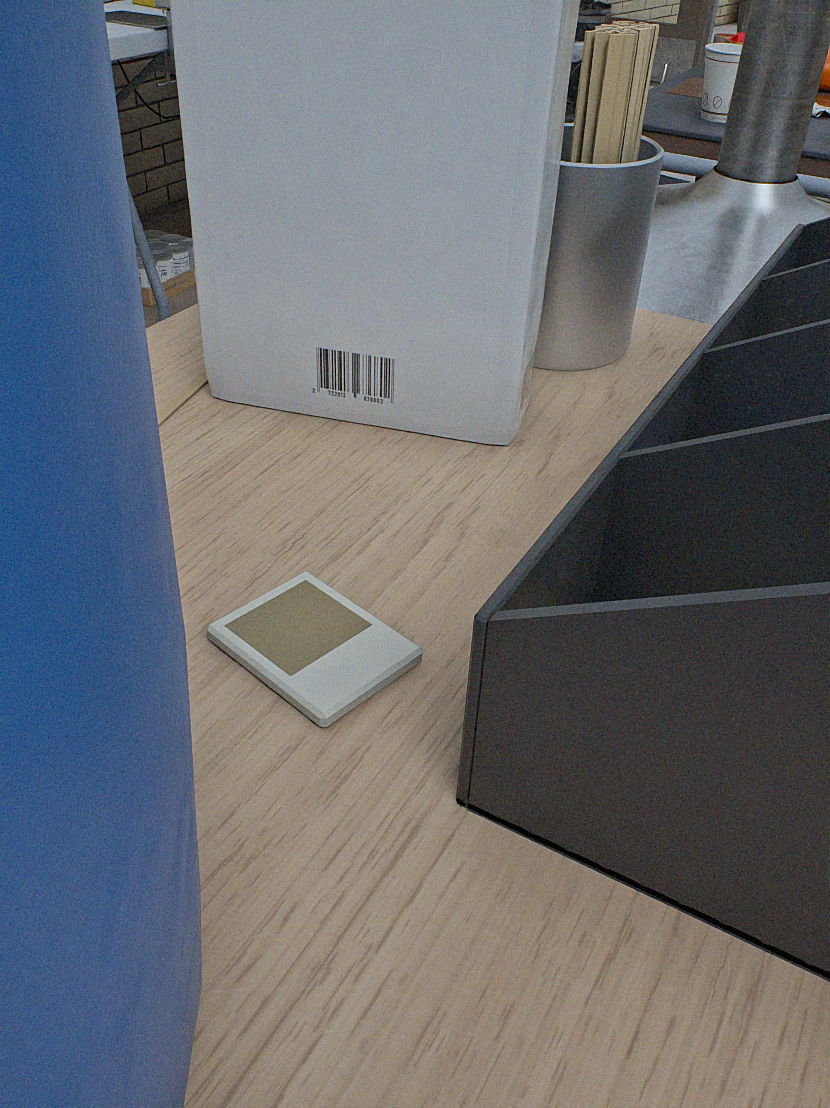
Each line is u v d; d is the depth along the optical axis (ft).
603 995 0.711
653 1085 0.661
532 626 0.697
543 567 0.802
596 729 0.716
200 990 0.637
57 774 0.324
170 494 1.220
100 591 0.344
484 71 1.078
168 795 0.462
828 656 0.588
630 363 1.578
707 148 5.296
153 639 0.425
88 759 0.349
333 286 1.269
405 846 0.809
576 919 0.760
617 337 1.544
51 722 0.315
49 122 0.279
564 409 1.442
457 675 0.976
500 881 0.785
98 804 0.363
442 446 1.341
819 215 2.625
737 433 0.848
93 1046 0.389
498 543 1.162
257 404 1.408
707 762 0.678
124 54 6.513
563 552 0.844
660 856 0.750
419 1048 0.675
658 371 1.558
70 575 0.318
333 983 0.710
